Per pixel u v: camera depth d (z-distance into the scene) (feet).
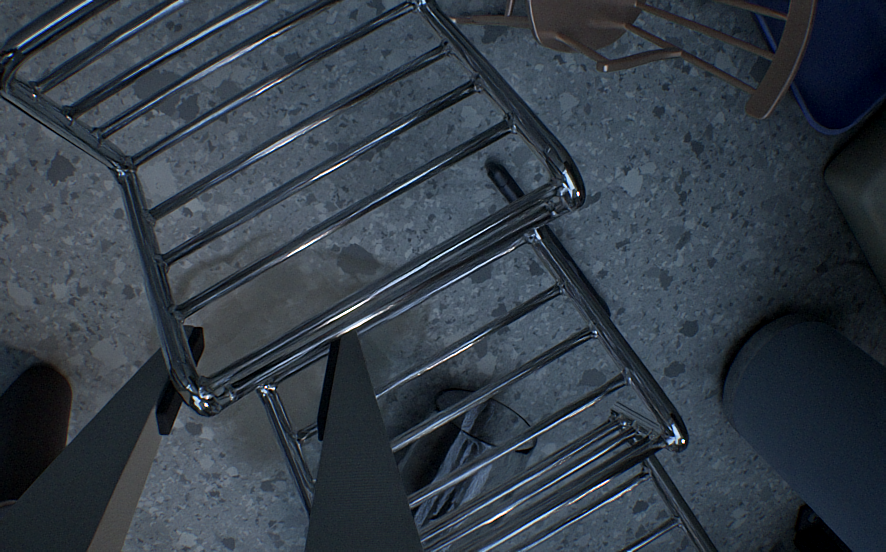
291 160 1.242
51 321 1.226
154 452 0.504
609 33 1.136
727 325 1.573
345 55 1.207
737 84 0.997
